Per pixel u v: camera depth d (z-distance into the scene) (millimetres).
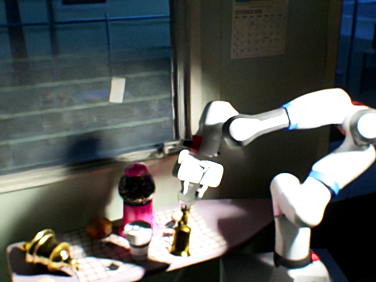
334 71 2209
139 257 1669
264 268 1815
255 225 1882
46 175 1820
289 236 1613
